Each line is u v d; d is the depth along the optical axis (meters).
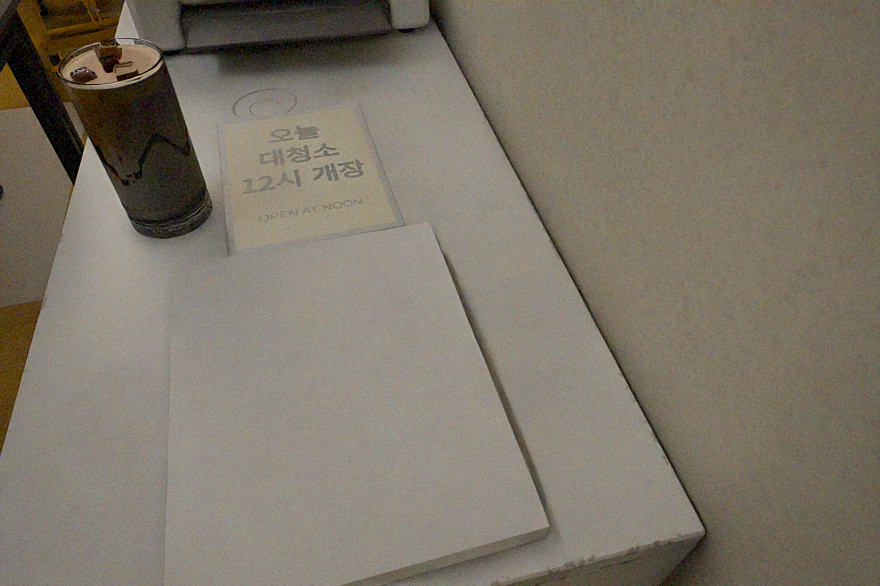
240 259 0.483
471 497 0.352
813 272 0.257
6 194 1.813
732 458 0.336
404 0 0.758
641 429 0.404
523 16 0.531
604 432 0.402
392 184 0.580
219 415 0.387
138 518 0.360
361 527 0.340
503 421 0.386
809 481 0.280
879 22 0.210
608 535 0.356
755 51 0.269
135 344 0.447
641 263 0.399
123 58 0.451
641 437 0.400
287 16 0.723
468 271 0.502
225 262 0.481
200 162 0.600
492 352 0.446
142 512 0.362
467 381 0.407
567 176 0.494
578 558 0.347
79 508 0.363
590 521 0.361
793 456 0.288
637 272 0.407
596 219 0.455
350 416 0.388
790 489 0.294
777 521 0.307
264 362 0.415
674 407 0.388
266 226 0.534
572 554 0.348
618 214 0.420
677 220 0.350
